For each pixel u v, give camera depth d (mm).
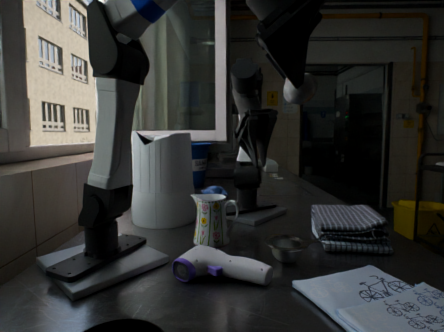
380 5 3730
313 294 426
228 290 459
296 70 377
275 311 402
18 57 892
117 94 478
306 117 8236
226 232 649
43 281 487
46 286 470
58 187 814
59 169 819
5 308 409
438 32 3806
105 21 453
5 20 837
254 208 883
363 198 4795
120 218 863
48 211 766
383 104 4025
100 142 504
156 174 758
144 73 521
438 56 3832
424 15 3694
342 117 5918
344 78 7671
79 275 466
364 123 5599
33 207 706
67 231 859
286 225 789
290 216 876
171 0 458
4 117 846
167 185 764
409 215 2526
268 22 374
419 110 3794
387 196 4019
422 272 510
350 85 7306
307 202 1054
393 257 574
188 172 808
